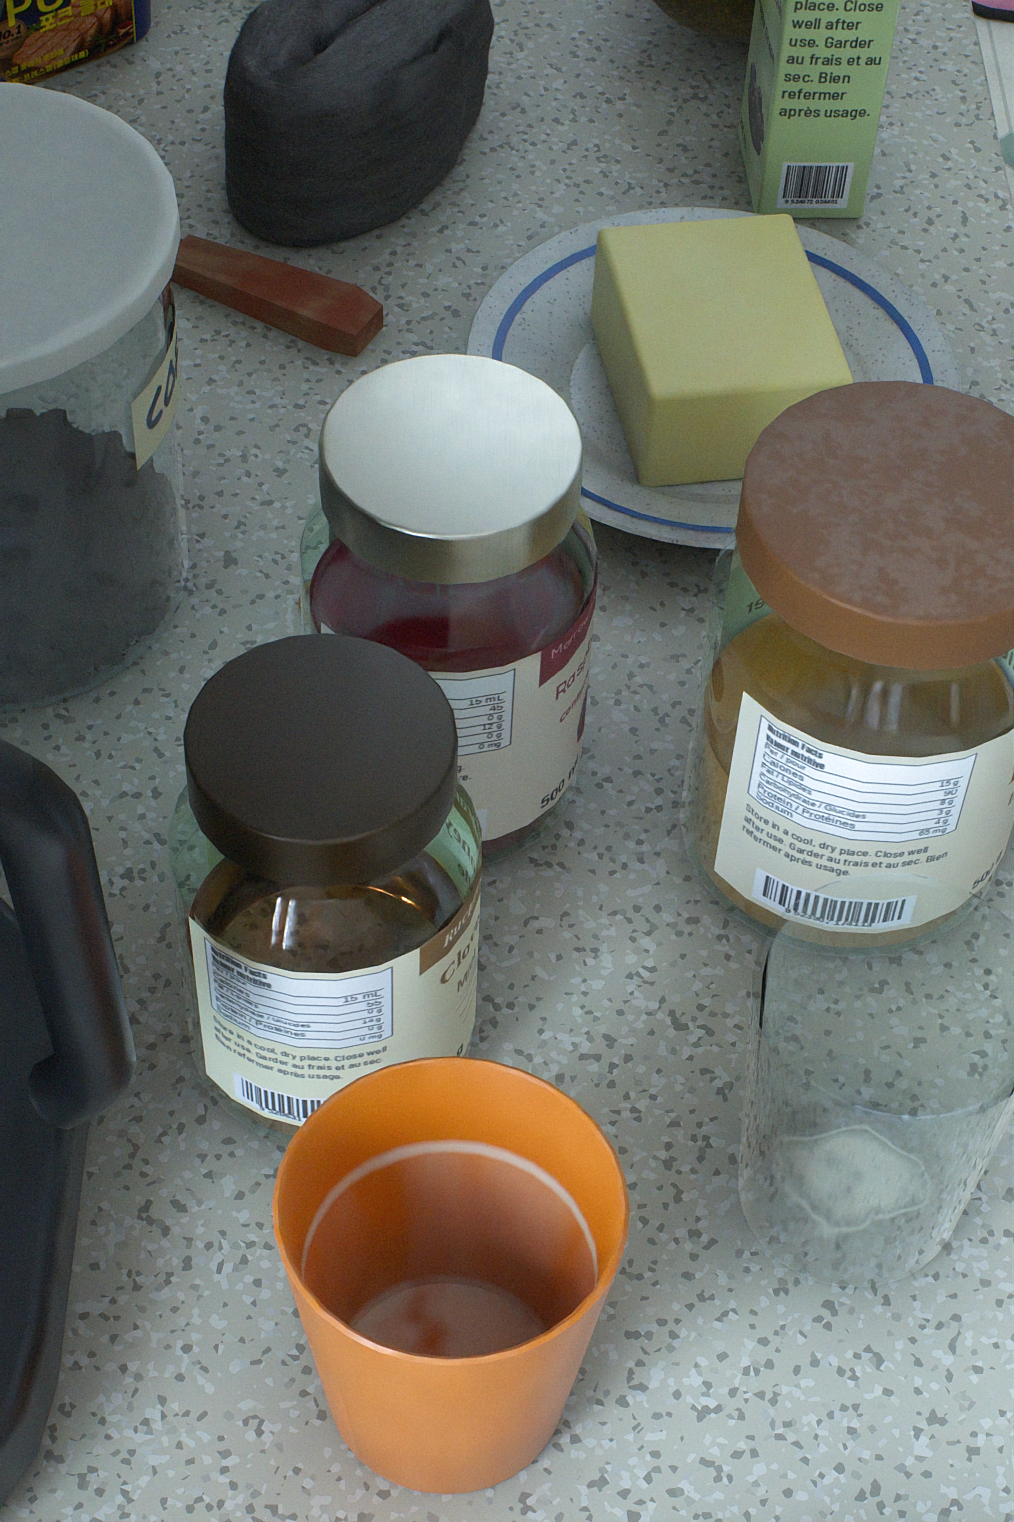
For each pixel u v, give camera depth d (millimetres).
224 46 891
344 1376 548
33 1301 577
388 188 824
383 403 622
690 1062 670
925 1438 616
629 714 734
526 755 665
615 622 753
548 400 627
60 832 474
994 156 891
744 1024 678
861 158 842
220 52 888
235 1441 600
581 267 817
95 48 876
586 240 821
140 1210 632
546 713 658
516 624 658
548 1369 543
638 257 776
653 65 903
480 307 796
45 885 482
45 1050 613
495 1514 596
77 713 717
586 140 876
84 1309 615
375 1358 525
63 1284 597
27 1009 619
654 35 914
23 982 623
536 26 911
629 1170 651
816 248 829
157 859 691
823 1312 633
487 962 682
